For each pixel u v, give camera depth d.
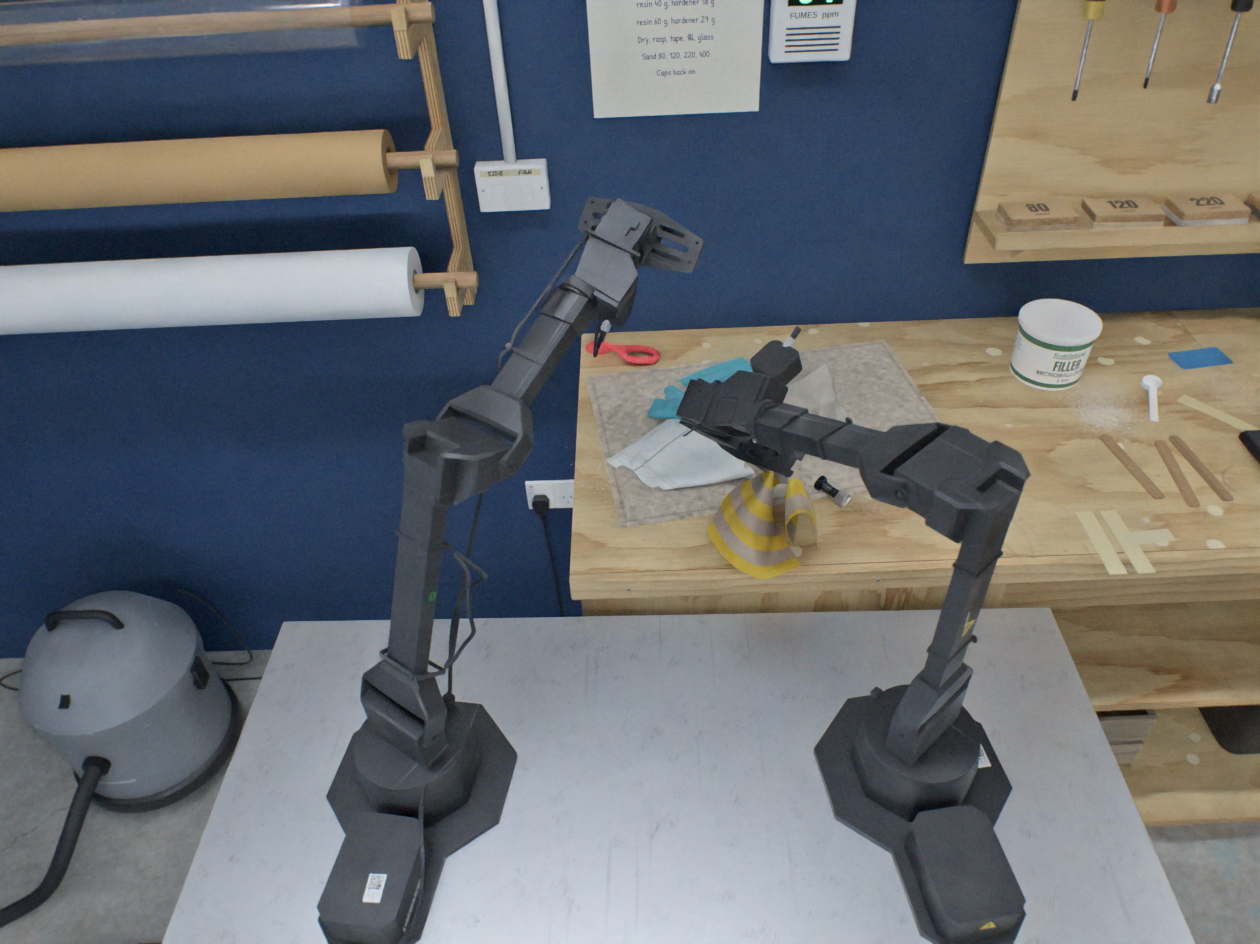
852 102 1.424
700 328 1.692
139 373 1.736
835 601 1.278
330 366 1.733
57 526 1.998
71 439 1.838
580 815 1.011
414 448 0.863
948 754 0.960
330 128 1.436
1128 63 1.360
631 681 1.145
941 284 1.639
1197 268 1.625
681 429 1.406
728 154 1.476
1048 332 1.453
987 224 1.473
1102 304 1.671
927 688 0.898
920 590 1.266
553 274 1.613
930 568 1.220
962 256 1.603
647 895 0.941
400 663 0.935
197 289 1.413
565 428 1.841
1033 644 1.164
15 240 1.551
